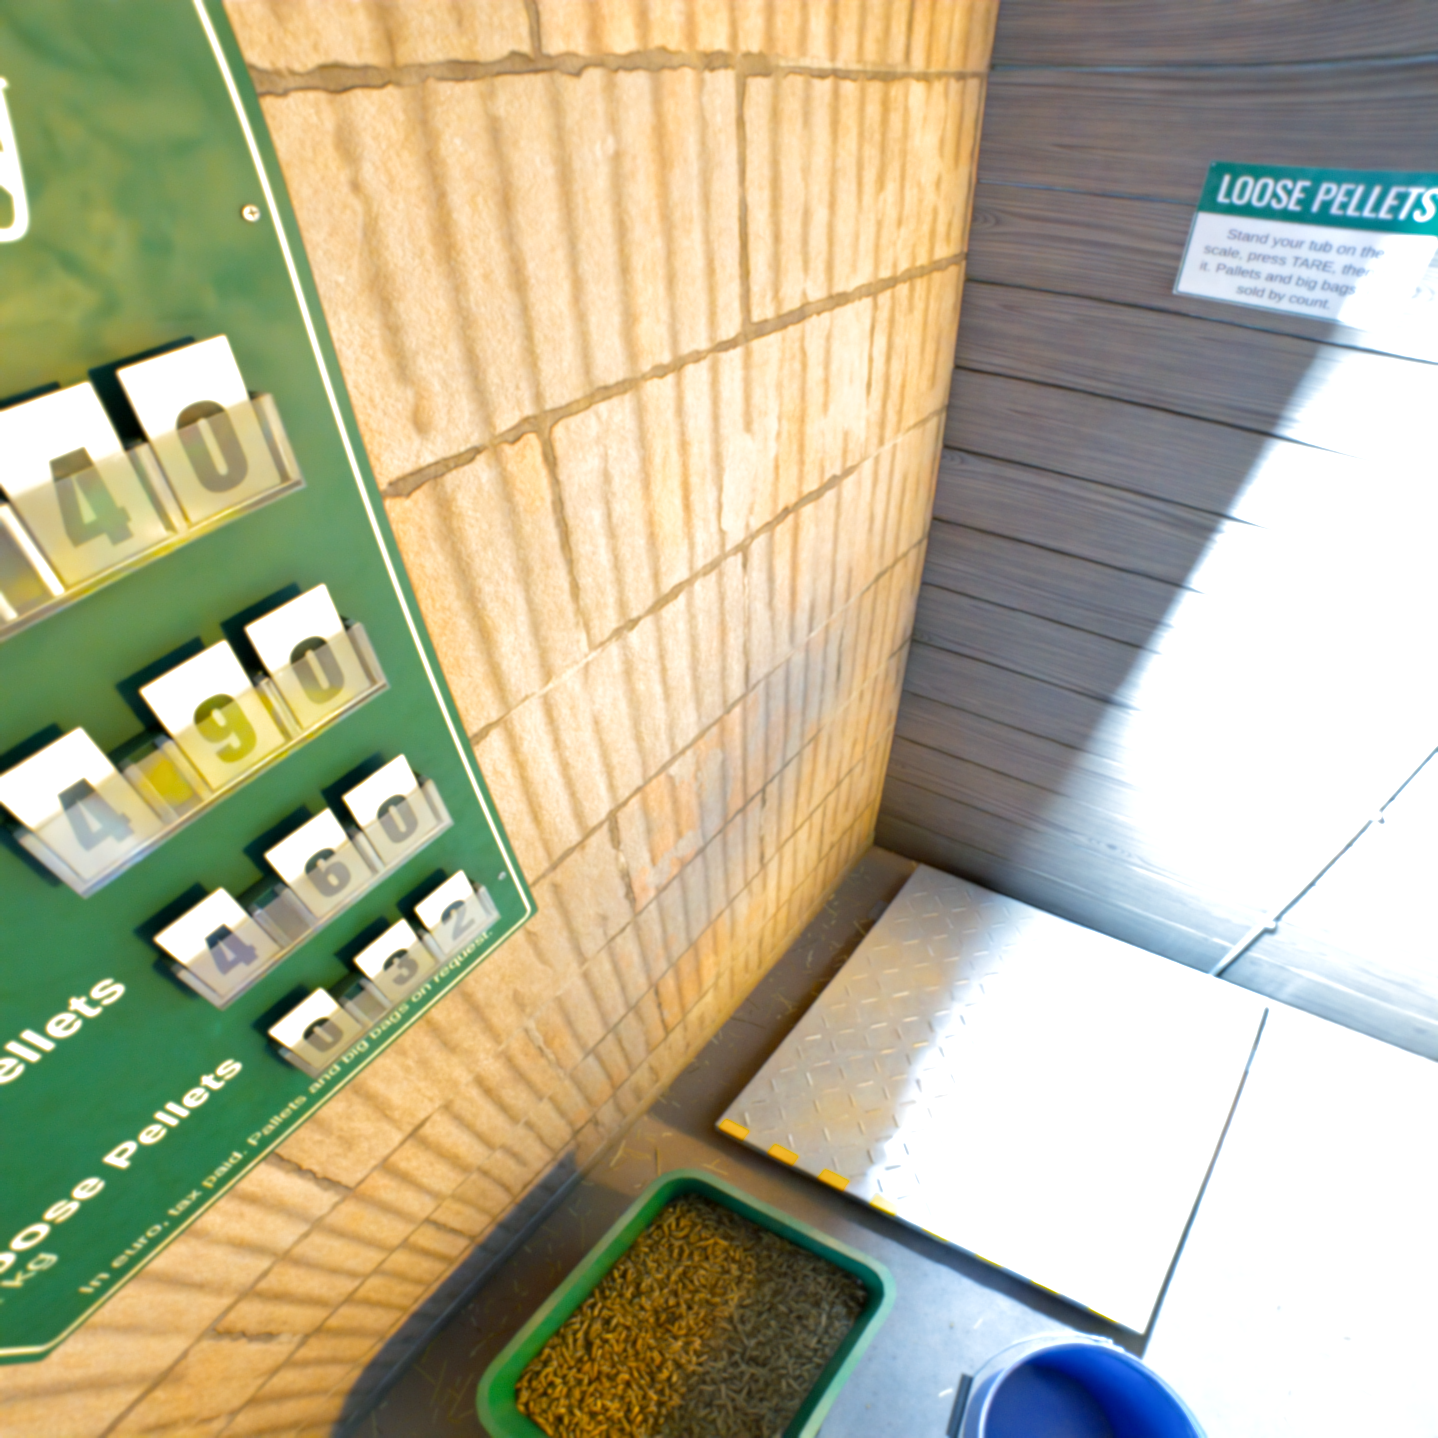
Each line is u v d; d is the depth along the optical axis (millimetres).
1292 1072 1539
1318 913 1436
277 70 319
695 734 998
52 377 290
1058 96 812
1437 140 685
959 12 726
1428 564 907
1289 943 1527
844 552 1114
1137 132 799
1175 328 933
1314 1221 1312
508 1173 1155
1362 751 1177
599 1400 1028
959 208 929
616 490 676
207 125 287
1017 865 1824
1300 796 1297
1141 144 806
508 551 609
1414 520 923
